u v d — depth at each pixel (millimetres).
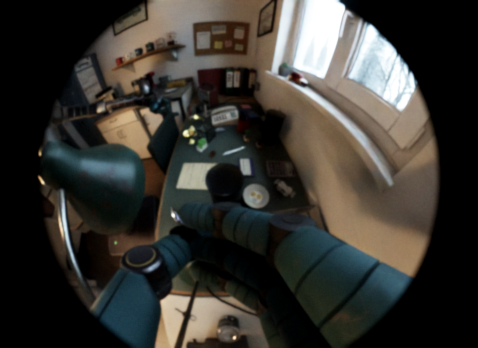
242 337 167
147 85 776
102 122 724
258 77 958
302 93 373
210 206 95
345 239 276
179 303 236
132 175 105
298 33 349
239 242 70
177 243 86
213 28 601
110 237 622
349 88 247
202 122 789
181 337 59
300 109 483
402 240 83
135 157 120
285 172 554
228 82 1006
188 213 91
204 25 552
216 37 703
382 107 152
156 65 807
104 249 706
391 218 129
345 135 235
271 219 64
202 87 875
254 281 62
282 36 417
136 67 715
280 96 643
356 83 216
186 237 96
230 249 88
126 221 97
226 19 526
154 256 58
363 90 195
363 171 225
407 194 92
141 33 384
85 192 53
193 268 100
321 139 390
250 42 791
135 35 366
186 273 291
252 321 219
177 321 189
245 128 695
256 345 150
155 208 863
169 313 202
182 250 85
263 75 829
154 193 1222
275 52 532
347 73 231
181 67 935
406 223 84
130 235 684
